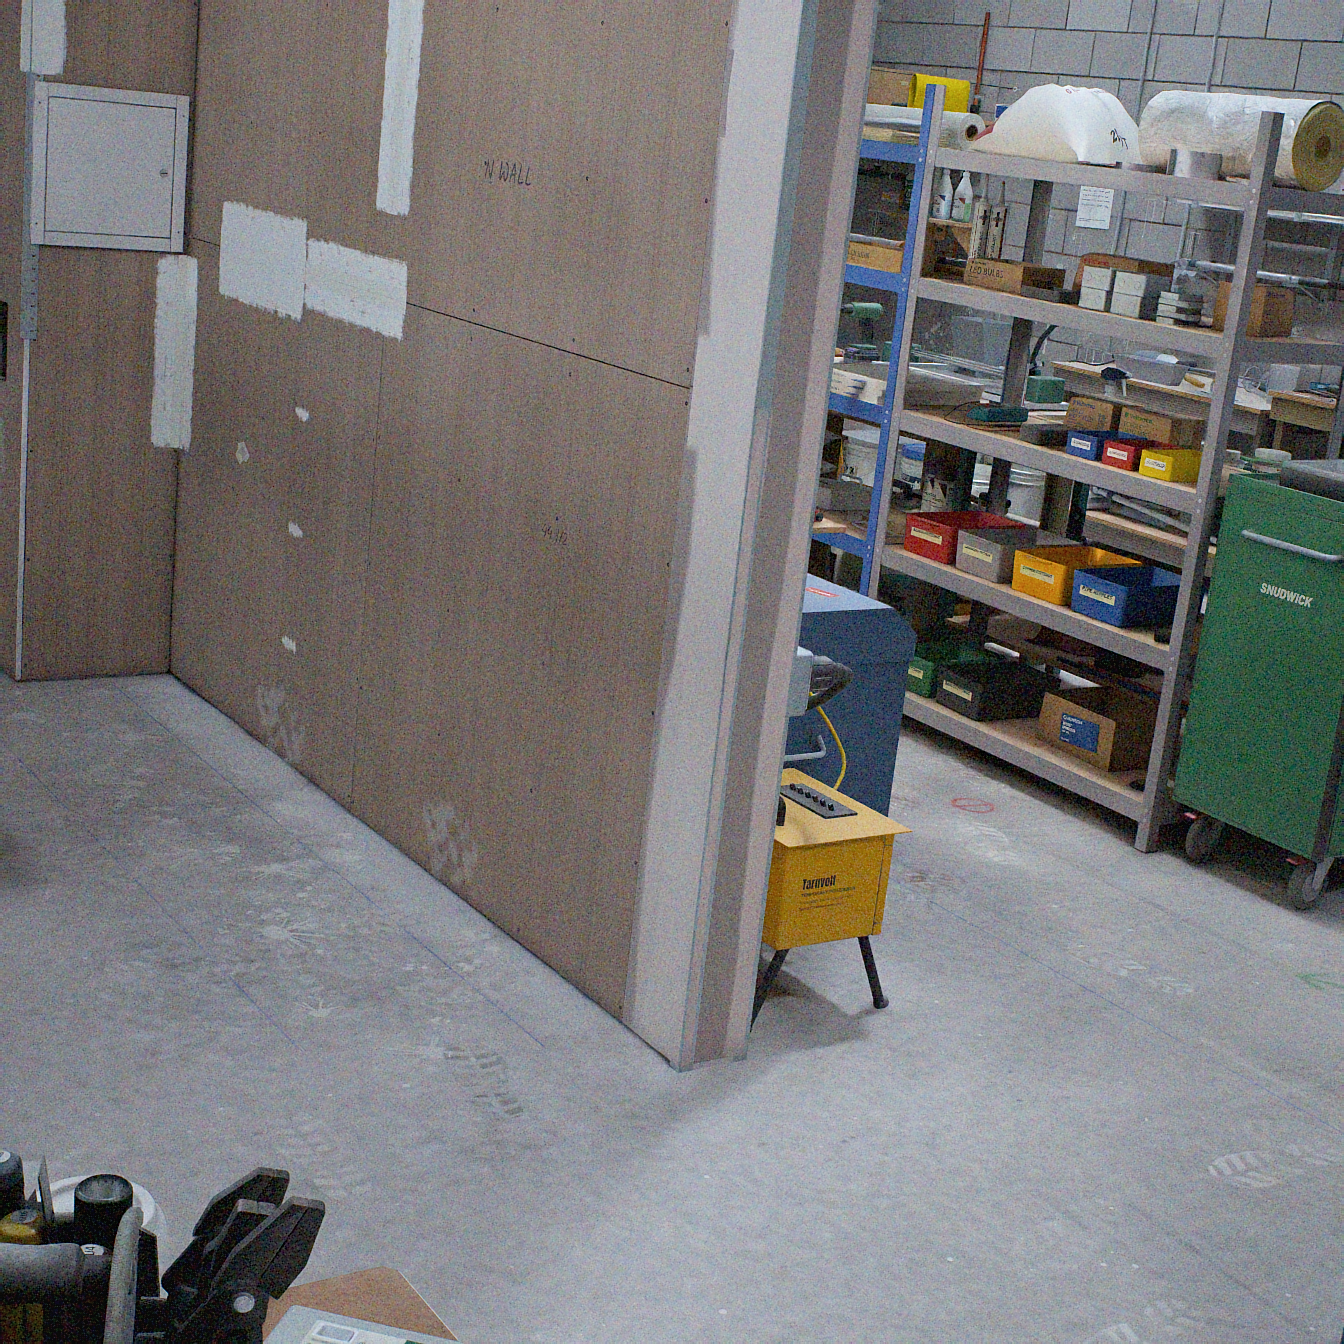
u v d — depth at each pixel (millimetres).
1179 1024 4269
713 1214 3332
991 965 4466
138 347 5577
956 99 9791
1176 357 9333
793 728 4424
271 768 5202
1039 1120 3779
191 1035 3741
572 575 4020
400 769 4691
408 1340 1459
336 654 4941
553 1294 3061
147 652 5829
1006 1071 3964
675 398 3692
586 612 3985
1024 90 10035
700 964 3763
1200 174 5106
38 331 5419
